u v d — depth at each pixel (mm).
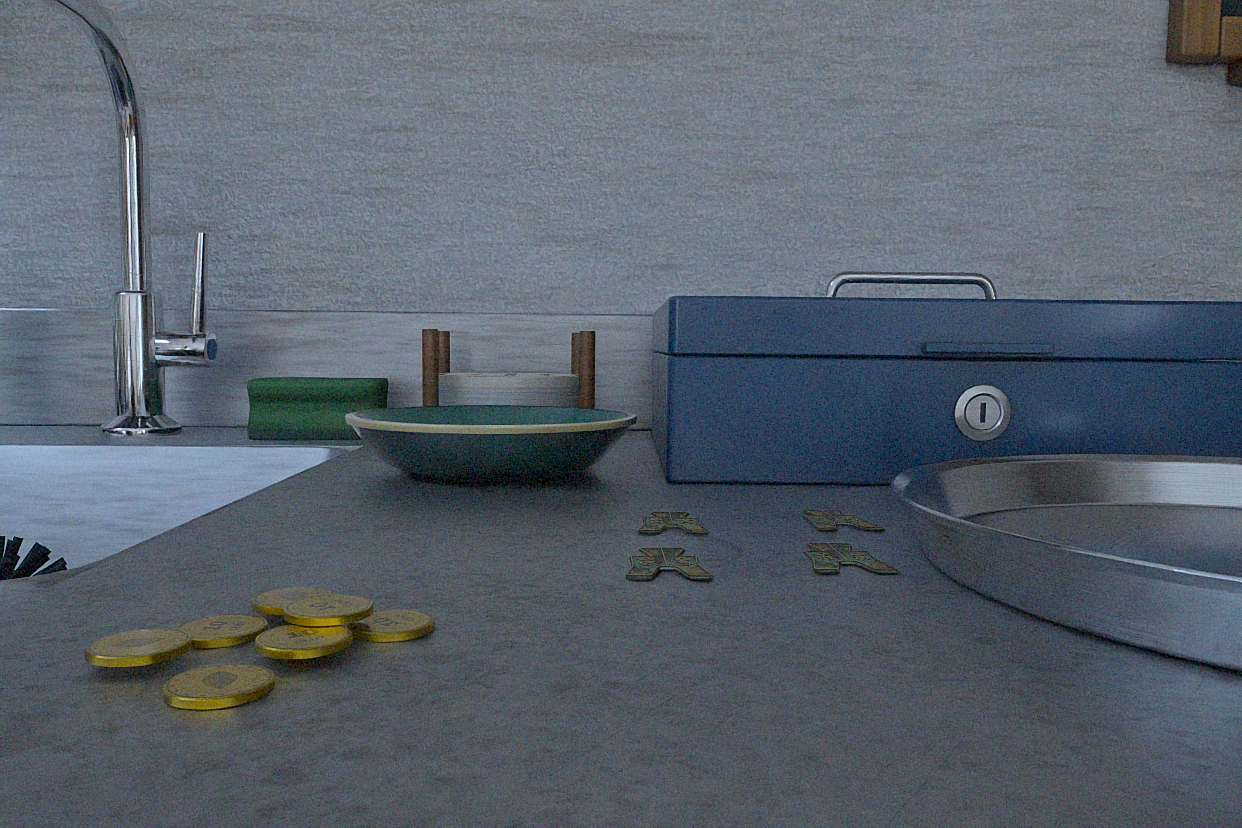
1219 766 153
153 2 724
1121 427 458
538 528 346
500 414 556
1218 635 195
